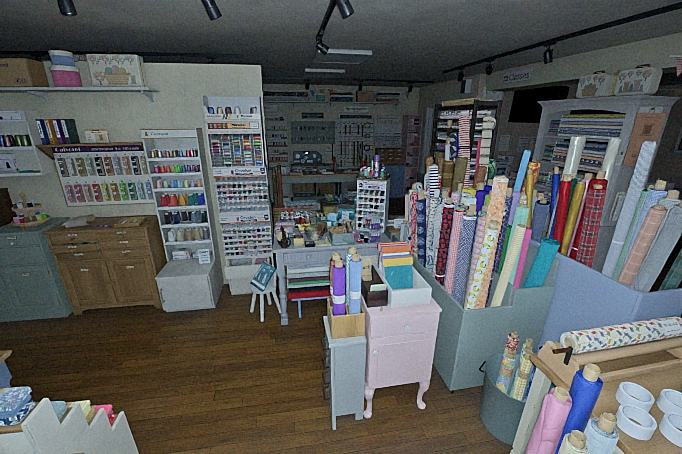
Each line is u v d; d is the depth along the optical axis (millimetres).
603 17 2141
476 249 1922
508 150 5960
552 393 876
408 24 2424
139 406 1976
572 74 3403
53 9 2020
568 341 1214
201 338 2615
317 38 2748
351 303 1676
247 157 2793
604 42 2809
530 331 1993
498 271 2145
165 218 2945
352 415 1938
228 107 2637
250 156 2788
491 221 1614
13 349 2441
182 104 2810
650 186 1583
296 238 2608
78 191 2855
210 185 3099
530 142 5985
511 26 2421
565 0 1865
